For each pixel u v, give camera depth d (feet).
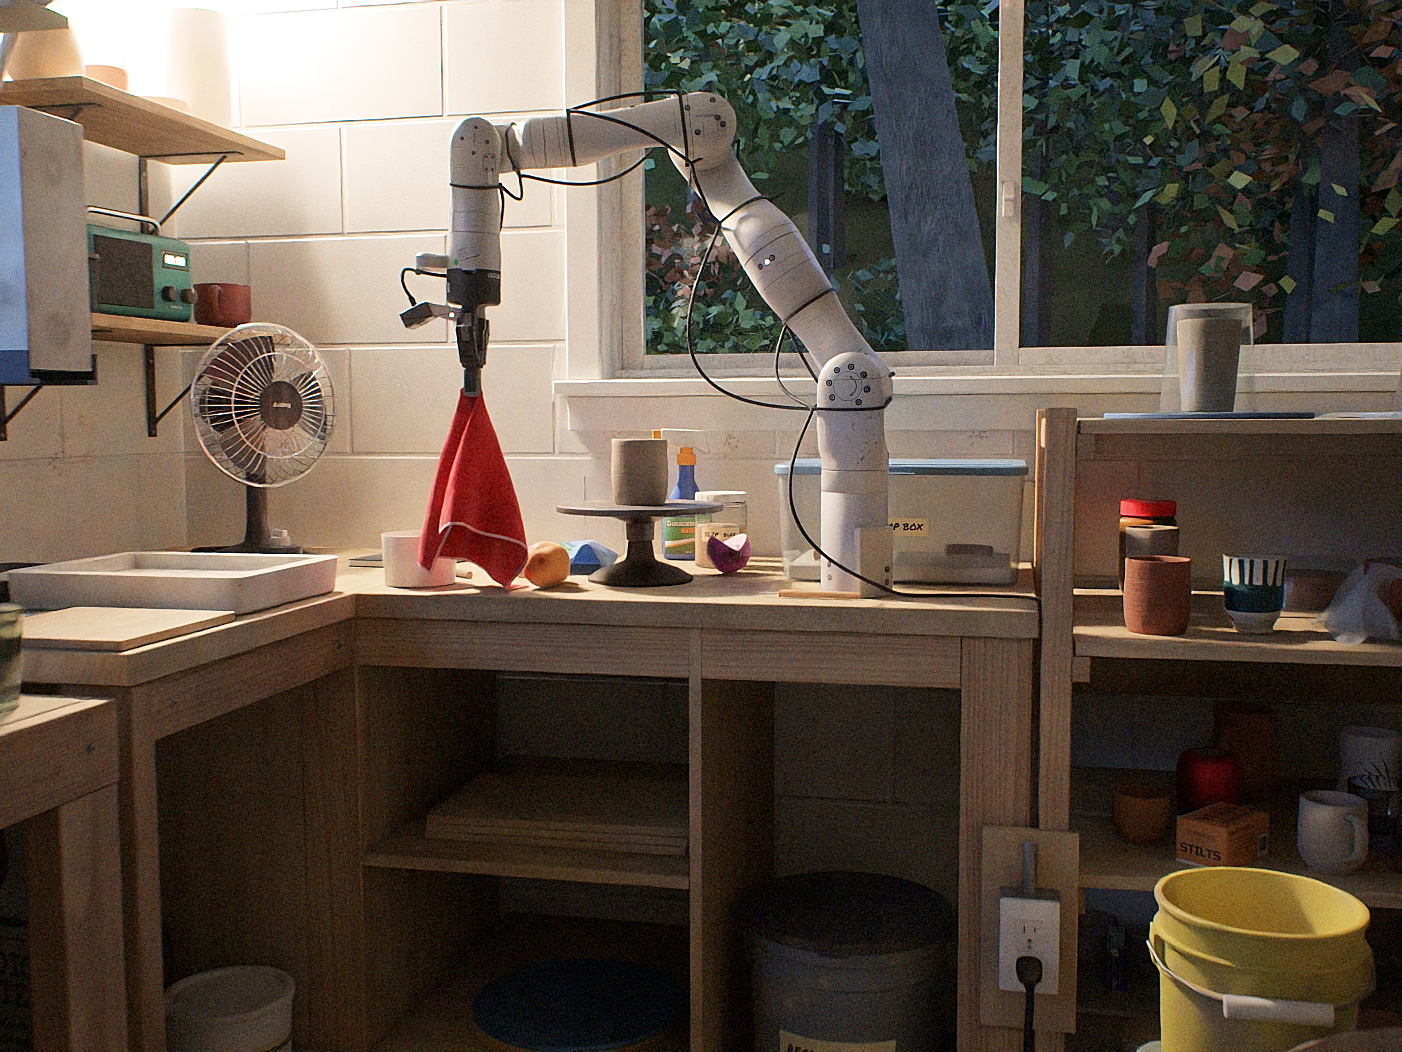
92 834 4.535
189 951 6.712
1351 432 5.368
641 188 8.163
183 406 8.648
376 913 6.633
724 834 6.575
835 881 6.968
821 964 6.135
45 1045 4.469
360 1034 6.542
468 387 6.205
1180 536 7.392
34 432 7.340
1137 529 6.699
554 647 6.168
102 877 4.588
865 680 5.869
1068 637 5.645
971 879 5.835
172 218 8.519
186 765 6.630
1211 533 7.356
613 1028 6.630
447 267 6.143
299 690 6.465
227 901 6.642
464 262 6.085
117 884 4.667
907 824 7.849
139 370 8.219
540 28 7.940
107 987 4.623
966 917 5.853
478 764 7.895
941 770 7.781
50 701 4.545
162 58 8.394
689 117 6.124
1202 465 7.337
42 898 4.425
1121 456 7.425
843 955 6.047
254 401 7.113
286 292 8.428
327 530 8.499
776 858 8.037
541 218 8.032
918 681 5.819
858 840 7.920
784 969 6.241
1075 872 5.655
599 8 7.850
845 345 6.236
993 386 7.400
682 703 8.086
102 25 7.837
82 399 7.717
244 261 8.473
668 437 7.620
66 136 5.036
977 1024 5.881
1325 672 7.259
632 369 8.263
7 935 6.255
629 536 6.664
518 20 7.964
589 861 6.328
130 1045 4.862
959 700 7.726
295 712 6.477
